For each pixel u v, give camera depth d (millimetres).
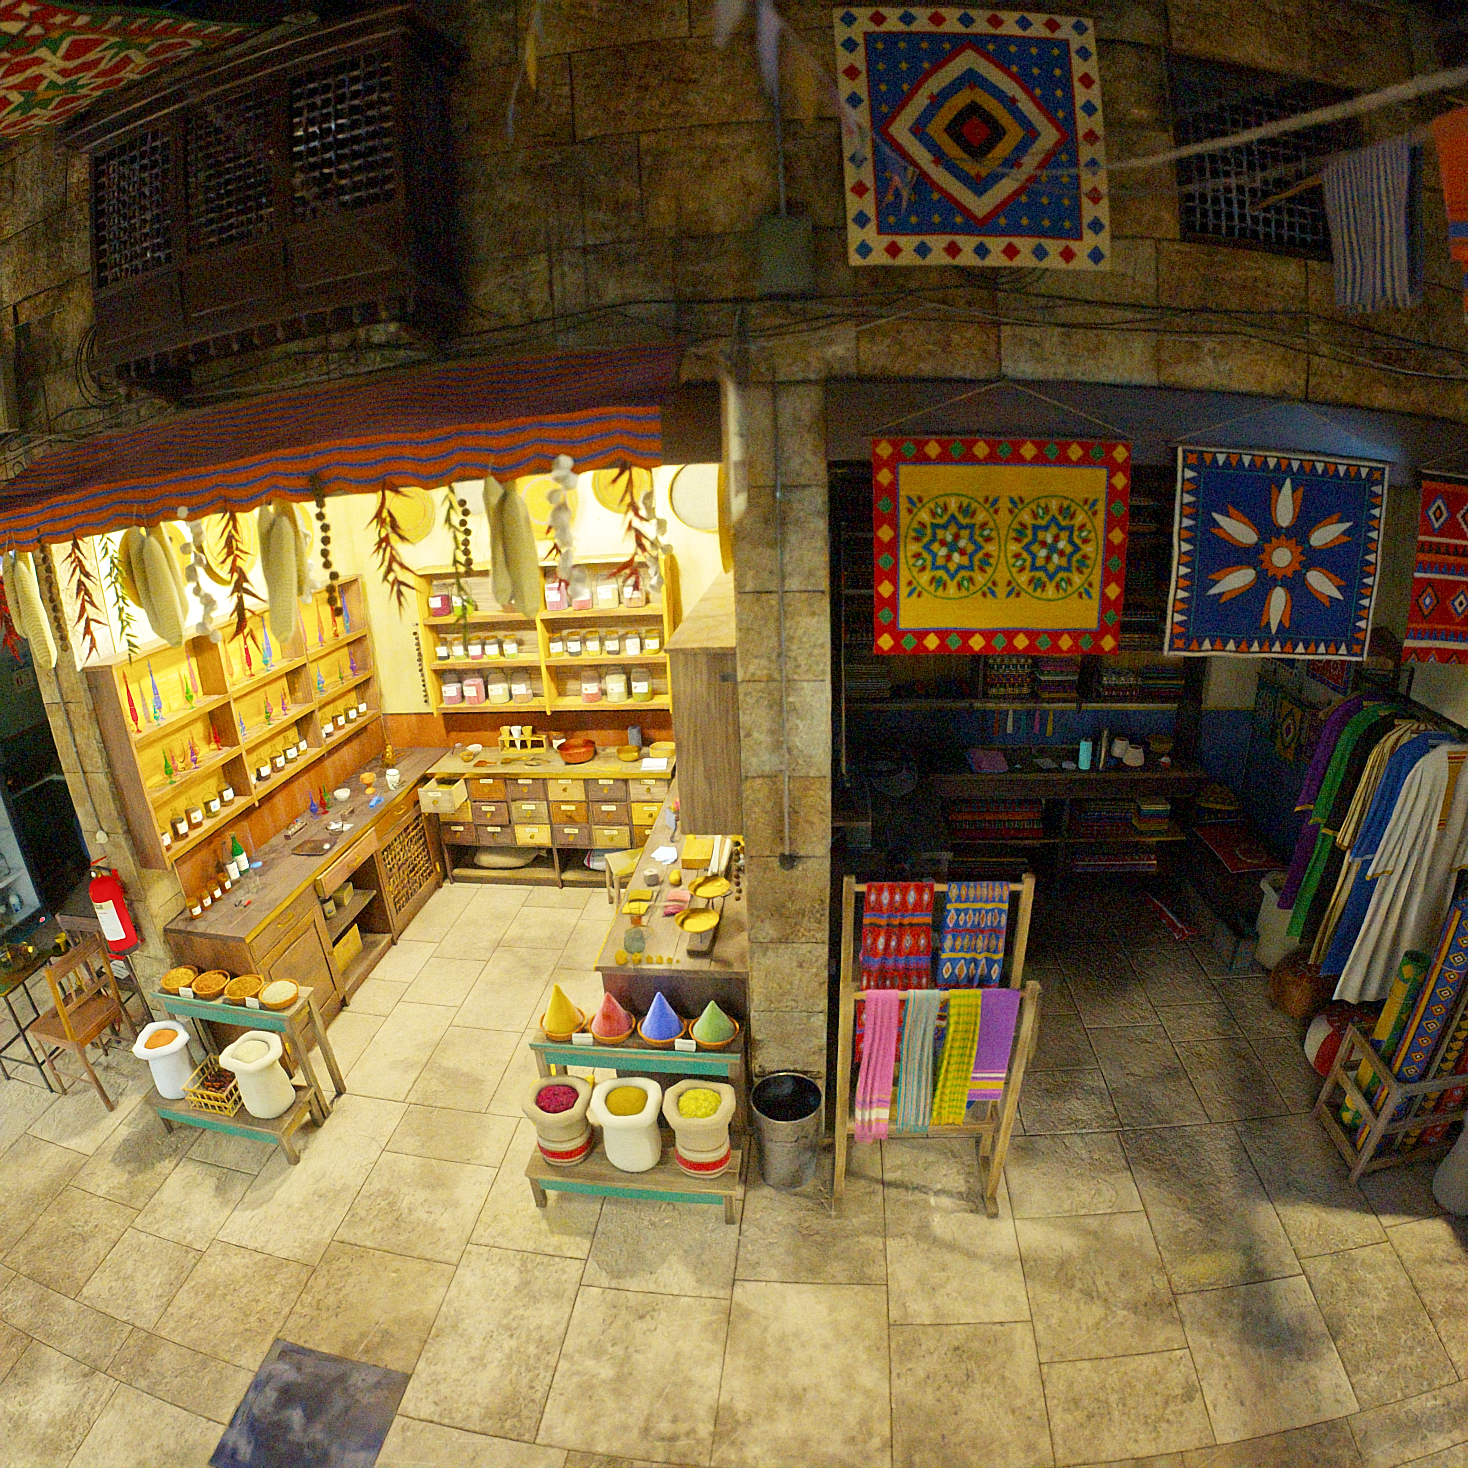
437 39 1828
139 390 2256
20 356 2473
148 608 2217
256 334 2047
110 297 2041
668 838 4185
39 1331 2123
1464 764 2568
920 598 2436
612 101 2037
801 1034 3127
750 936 2987
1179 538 2265
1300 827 4291
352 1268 2667
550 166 2133
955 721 5171
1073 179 1888
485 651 5358
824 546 2461
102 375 2500
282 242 1953
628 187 2139
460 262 2265
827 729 2670
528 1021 4147
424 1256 2748
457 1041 3989
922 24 1770
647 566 5035
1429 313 1908
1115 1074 3475
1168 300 2061
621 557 4819
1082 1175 2954
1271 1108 3100
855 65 1843
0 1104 3259
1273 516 2197
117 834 3235
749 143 2050
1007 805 4872
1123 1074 3467
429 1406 2153
